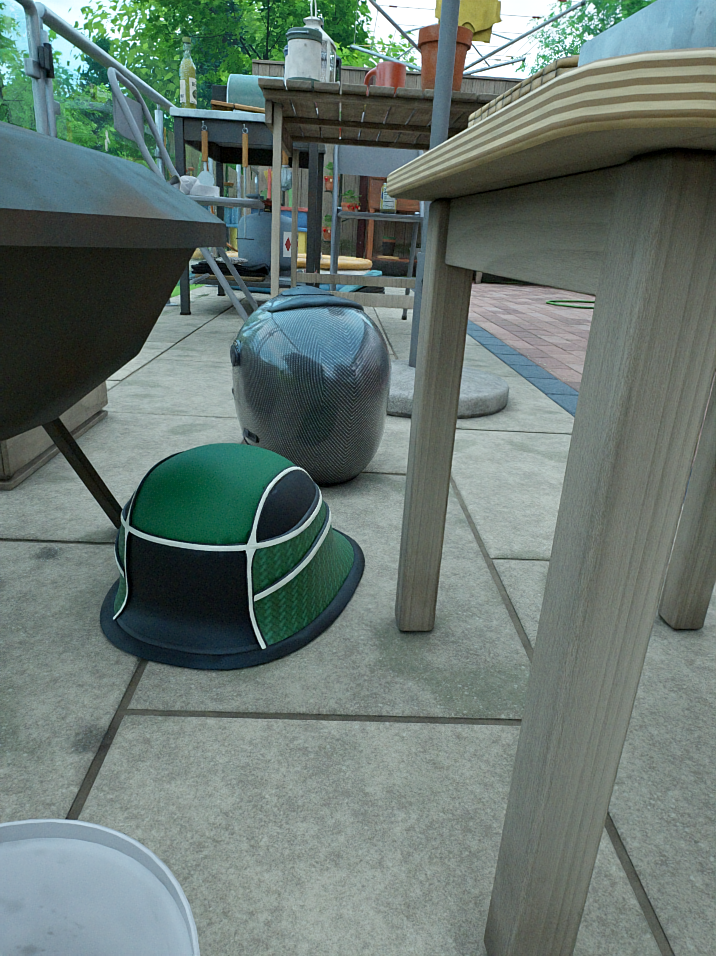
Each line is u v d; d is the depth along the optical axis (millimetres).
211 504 586
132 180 432
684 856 435
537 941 327
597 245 270
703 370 230
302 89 1651
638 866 427
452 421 586
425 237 1515
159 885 266
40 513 878
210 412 1403
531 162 267
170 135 37572
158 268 468
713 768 511
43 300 387
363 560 798
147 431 1249
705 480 641
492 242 411
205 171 2651
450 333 559
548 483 1106
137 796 455
